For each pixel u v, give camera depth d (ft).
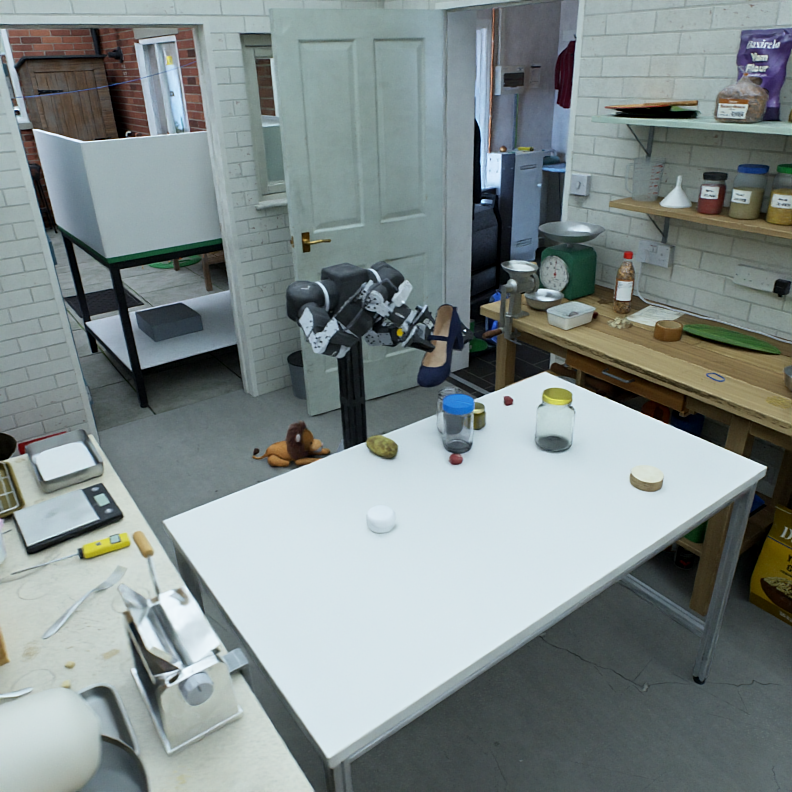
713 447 6.133
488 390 13.279
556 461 5.996
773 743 6.365
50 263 10.324
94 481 5.406
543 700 6.868
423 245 12.305
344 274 6.512
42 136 12.933
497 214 16.713
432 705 3.984
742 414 6.427
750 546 8.045
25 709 2.123
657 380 7.119
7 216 9.775
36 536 4.646
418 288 12.626
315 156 10.651
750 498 5.962
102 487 5.198
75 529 4.733
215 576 4.770
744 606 7.947
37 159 26.999
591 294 9.458
